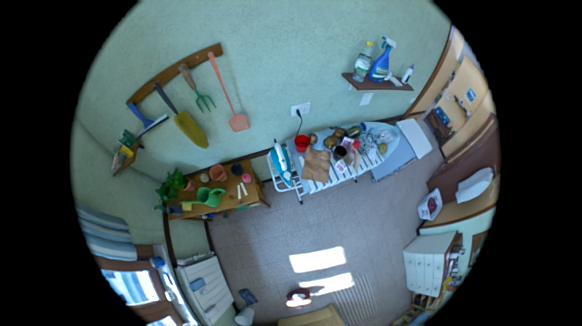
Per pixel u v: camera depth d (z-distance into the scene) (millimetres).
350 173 782
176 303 281
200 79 386
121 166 336
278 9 240
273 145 989
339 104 782
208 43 278
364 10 228
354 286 998
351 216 1443
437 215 1005
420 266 654
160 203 781
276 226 1435
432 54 342
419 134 934
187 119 448
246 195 880
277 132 864
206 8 158
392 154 1162
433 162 1686
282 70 482
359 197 1542
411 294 595
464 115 883
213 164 943
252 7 214
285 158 784
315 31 341
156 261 380
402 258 1050
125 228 236
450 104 1278
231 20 236
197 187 905
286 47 389
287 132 899
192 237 1031
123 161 349
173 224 845
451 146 1400
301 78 544
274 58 422
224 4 172
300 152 849
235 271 1165
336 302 910
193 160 806
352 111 889
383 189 1562
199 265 784
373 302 783
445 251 370
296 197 1584
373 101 834
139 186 587
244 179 877
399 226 1292
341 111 856
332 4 226
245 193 885
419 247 862
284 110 705
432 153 1782
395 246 1169
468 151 596
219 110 557
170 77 300
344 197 1556
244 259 1247
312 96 666
